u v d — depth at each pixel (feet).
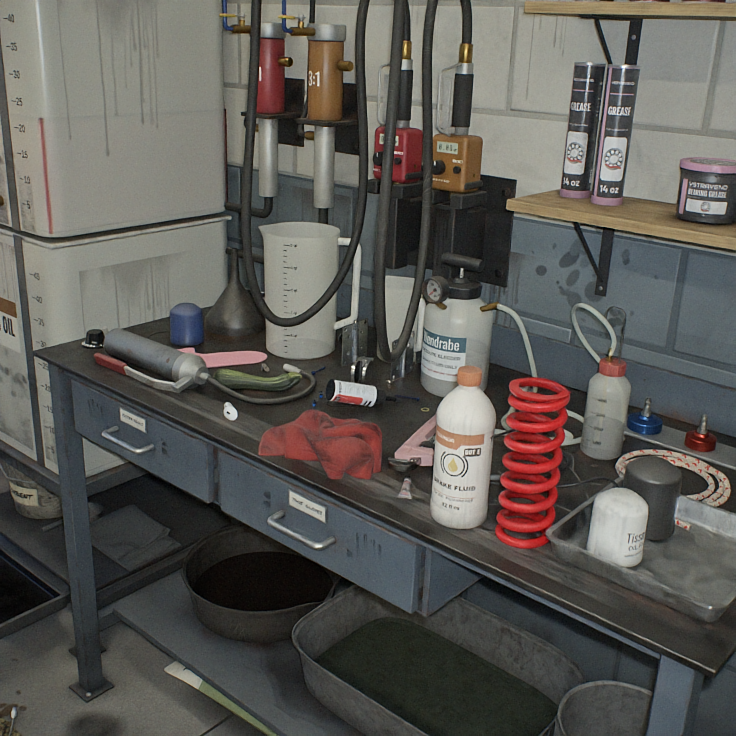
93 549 8.345
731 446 5.242
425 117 5.466
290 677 6.515
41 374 7.106
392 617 7.108
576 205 5.139
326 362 6.325
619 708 5.466
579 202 5.236
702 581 3.911
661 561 4.050
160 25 6.751
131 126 6.787
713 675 3.371
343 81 6.780
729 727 5.955
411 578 4.477
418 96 6.359
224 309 6.814
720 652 3.468
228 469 5.286
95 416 6.174
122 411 5.909
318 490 4.635
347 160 6.948
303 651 6.192
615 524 3.910
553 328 6.095
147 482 9.594
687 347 5.495
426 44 5.286
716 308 5.316
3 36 6.245
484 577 7.072
